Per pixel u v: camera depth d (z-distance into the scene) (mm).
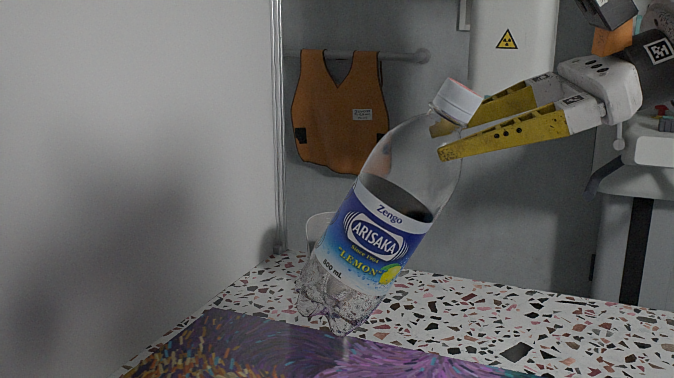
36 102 807
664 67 436
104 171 935
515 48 1487
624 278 2080
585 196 1644
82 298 921
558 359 1042
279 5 1337
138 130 995
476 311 1204
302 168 2755
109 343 986
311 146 2623
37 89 806
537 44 1469
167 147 1068
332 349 1070
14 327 813
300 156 2651
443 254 2604
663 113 1734
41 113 816
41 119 817
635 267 2057
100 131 918
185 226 1141
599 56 455
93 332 950
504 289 1296
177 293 1141
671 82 440
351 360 1037
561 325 1151
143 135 1007
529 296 1265
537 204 2399
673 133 1537
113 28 919
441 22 2358
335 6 2501
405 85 2476
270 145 1407
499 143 442
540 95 501
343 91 2472
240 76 1258
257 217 1388
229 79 1222
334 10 2507
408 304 1232
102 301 961
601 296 2129
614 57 464
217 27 1165
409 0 2382
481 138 444
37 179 822
